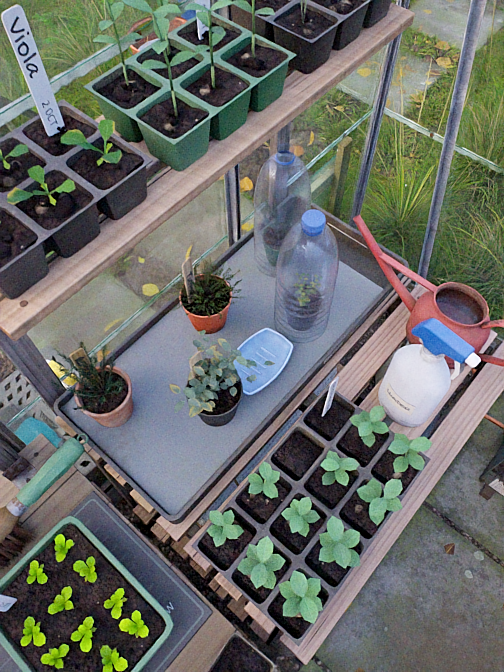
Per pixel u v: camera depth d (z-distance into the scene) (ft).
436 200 5.028
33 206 1.701
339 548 2.395
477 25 3.758
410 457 2.668
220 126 1.968
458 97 4.206
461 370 2.541
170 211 1.896
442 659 4.704
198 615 2.654
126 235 1.816
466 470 5.517
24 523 2.888
